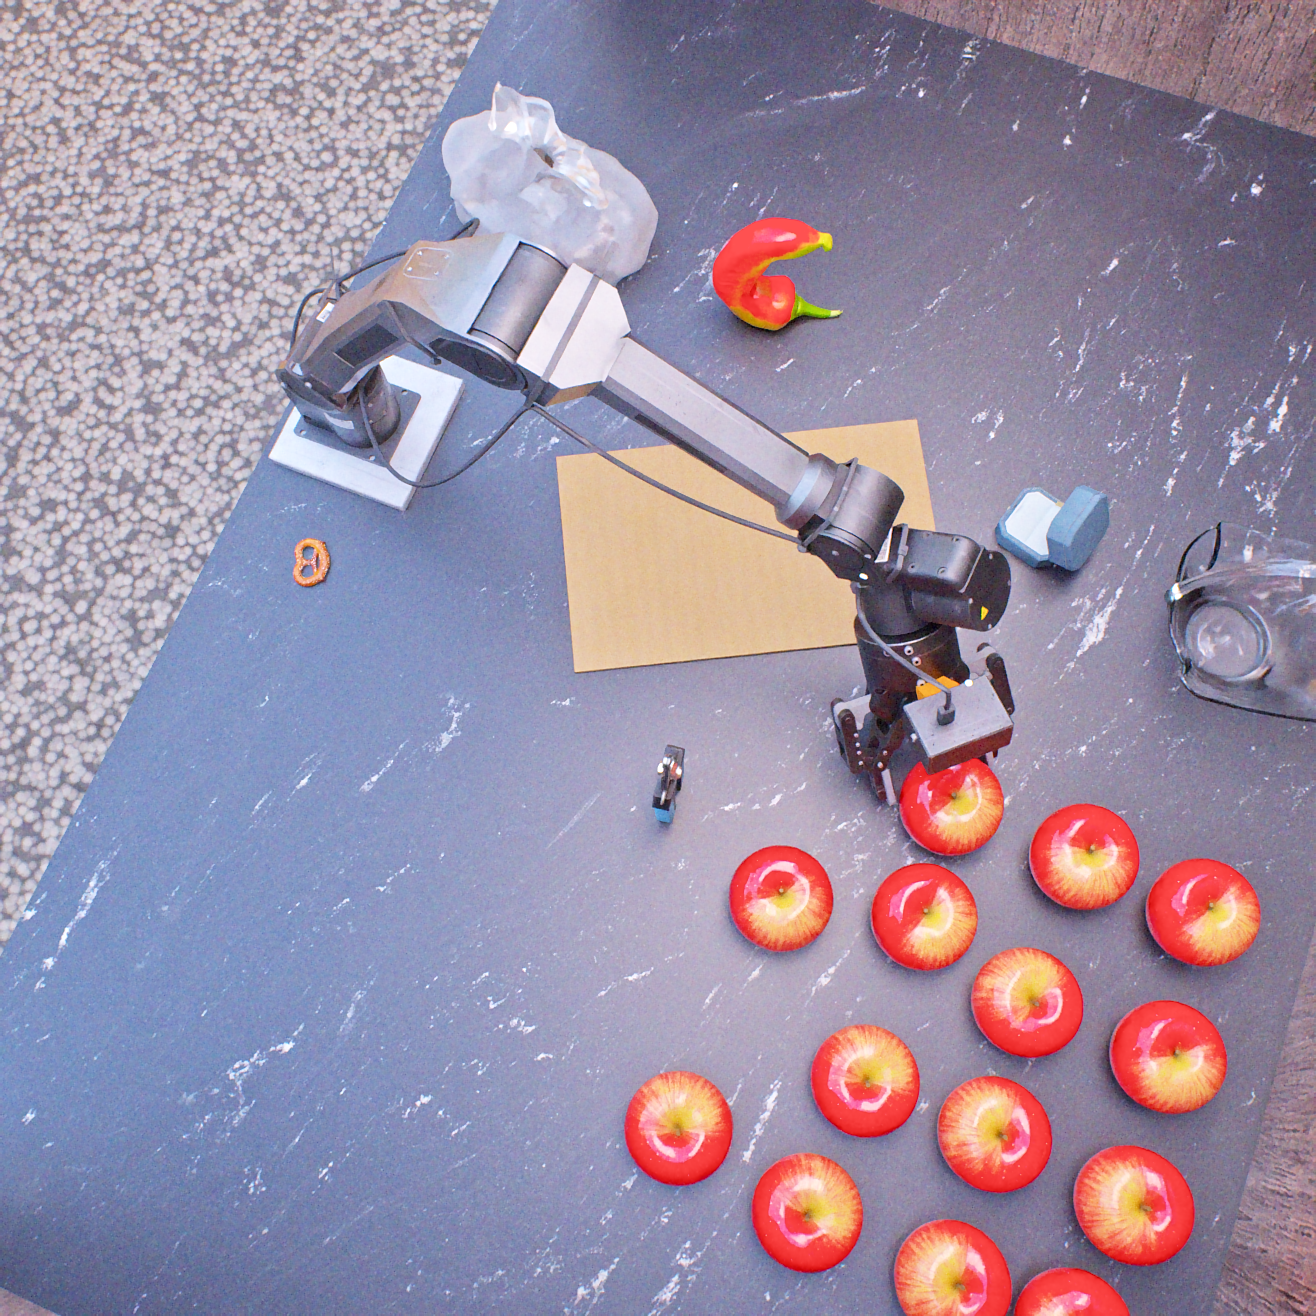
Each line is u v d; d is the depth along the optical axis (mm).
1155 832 1138
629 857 1147
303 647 1210
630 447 1254
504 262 893
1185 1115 1075
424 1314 1053
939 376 1263
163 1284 1066
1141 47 1303
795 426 1254
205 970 1133
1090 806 1084
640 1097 1035
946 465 1238
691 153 1341
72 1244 1076
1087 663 1181
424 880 1148
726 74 1365
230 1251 1071
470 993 1120
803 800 1156
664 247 1312
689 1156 1010
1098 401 1251
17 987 1134
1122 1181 999
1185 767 1153
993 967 1055
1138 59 1318
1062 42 1334
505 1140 1087
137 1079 1110
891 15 1378
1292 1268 935
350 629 1213
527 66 1376
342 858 1155
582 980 1120
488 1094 1097
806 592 1204
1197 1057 1021
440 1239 1068
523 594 1217
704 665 1192
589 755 1173
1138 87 1344
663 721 1179
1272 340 1262
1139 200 1308
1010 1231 1055
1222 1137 1069
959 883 1069
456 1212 1073
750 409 1260
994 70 1356
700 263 1305
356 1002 1121
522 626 1208
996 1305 977
